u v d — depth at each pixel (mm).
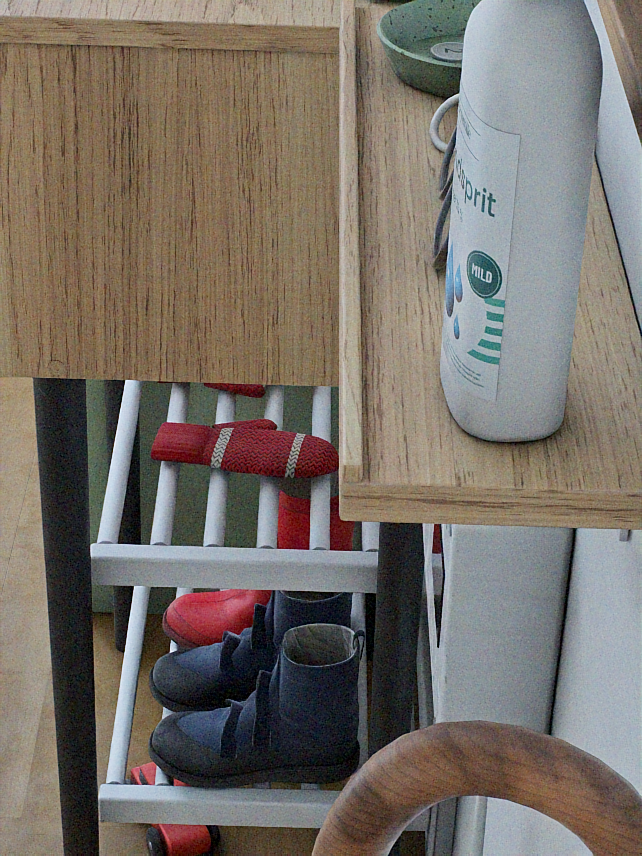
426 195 919
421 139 971
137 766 1897
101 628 2073
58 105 1237
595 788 619
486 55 671
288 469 1598
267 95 1232
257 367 1339
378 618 1500
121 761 1686
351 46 1049
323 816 1656
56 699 1544
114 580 1525
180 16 1209
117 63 1221
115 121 1242
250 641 1712
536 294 705
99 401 1953
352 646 1634
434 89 1012
